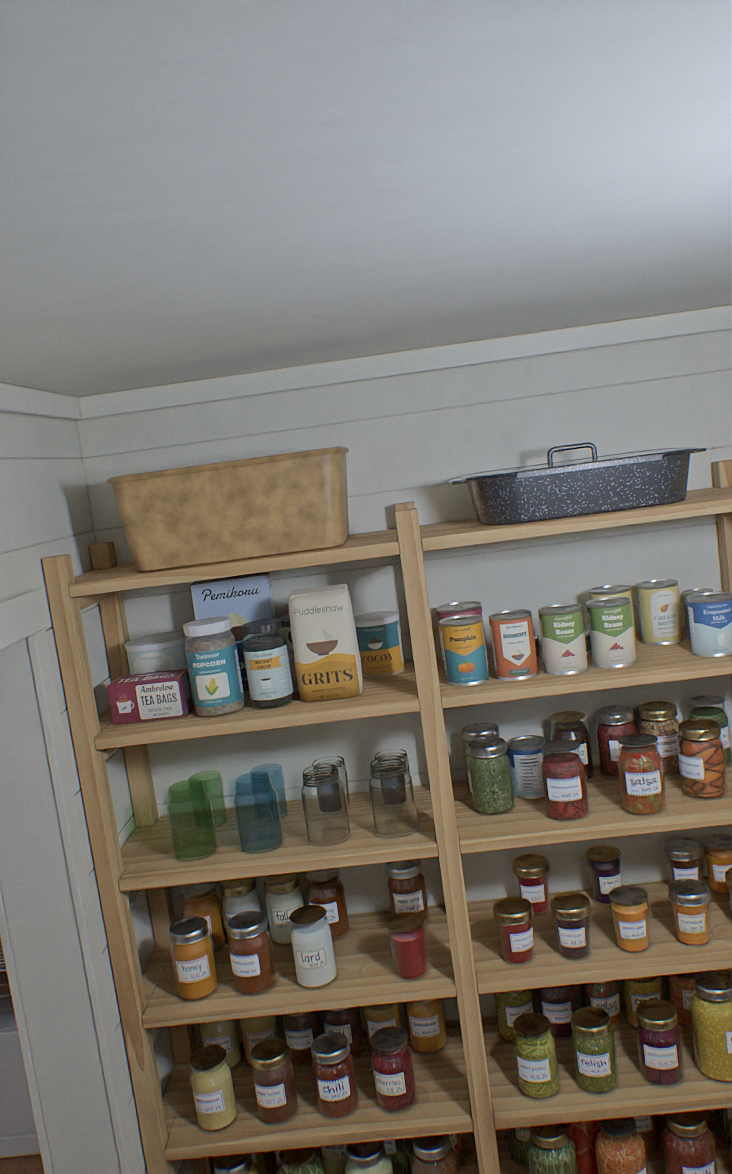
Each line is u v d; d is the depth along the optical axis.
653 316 1.754
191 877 1.630
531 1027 1.705
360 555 1.548
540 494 1.549
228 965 1.804
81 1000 1.558
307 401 1.817
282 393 1.817
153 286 0.931
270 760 1.909
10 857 1.532
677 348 1.777
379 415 1.815
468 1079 1.658
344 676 1.635
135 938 1.807
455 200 0.762
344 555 1.549
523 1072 1.695
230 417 1.826
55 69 0.437
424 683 1.573
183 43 0.429
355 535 1.800
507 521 1.571
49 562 1.572
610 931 1.740
